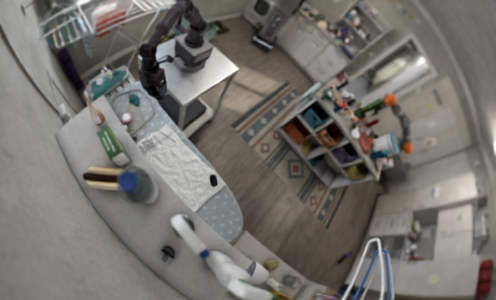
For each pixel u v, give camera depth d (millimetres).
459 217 1237
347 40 2549
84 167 380
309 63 2982
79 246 181
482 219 879
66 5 566
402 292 1192
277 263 937
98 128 433
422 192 2104
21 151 133
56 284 72
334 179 2451
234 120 2201
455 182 1555
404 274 1383
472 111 1542
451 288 653
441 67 1716
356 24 2232
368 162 1694
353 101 1792
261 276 660
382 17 1974
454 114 1909
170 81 997
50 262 88
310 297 900
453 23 729
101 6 866
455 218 1296
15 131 124
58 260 106
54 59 725
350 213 2602
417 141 2835
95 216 335
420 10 1413
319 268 2030
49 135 298
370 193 3031
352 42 2667
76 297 87
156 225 438
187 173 899
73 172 355
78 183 358
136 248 386
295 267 1899
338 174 2468
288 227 2047
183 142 943
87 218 284
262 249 972
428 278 1034
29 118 197
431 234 1732
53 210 168
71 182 314
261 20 2922
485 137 1229
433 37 1536
